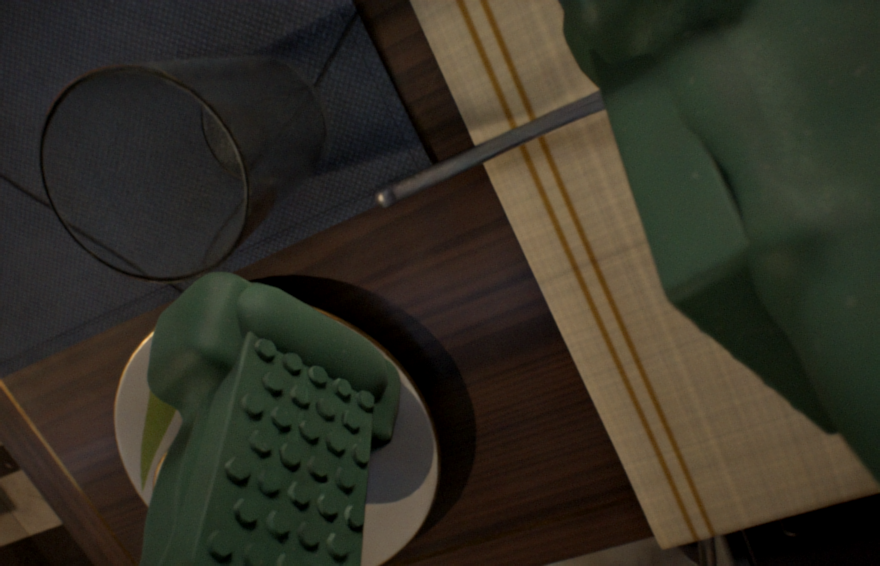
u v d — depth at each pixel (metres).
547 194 0.309
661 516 0.360
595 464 0.359
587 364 0.337
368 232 0.330
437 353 0.349
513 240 0.321
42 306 0.367
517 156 0.305
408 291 0.338
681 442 0.346
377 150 0.311
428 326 0.344
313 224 0.328
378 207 0.324
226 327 0.088
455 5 0.286
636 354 0.332
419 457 0.353
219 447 0.078
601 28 0.054
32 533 1.492
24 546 1.510
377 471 0.367
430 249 0.328
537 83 0.293
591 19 0.054
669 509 0.358
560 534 0.379
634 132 0.050
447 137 0.308
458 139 0.307
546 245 0.318
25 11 0.311
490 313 0.336
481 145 0.294
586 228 0.313
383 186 0.311
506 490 0.373
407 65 0.299
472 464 0.370
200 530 0.071
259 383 0.086
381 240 0.330
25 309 0.370
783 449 0.339
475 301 0.335
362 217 0.327
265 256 0.337
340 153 0.314
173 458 0.090
